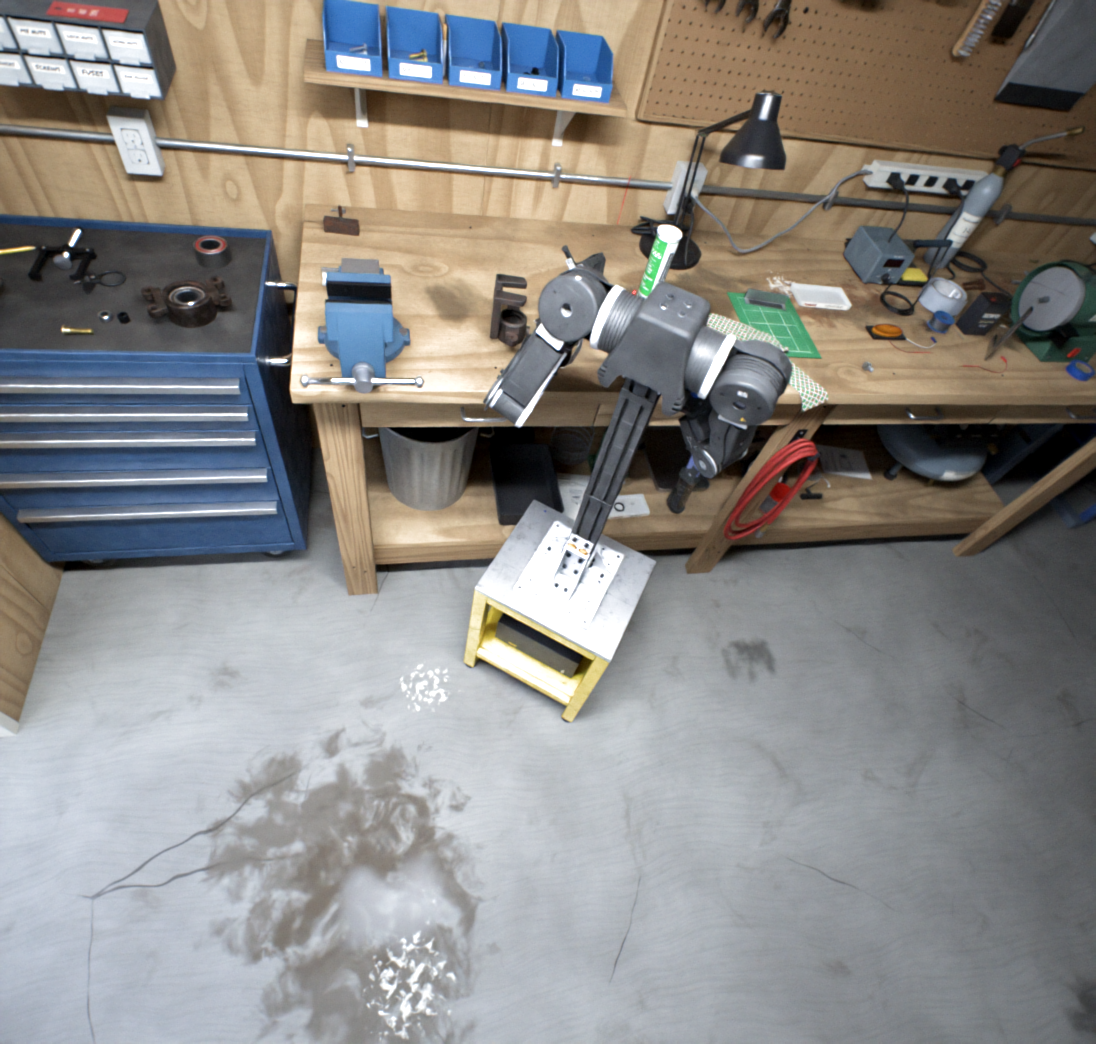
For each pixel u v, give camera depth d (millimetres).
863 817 1794
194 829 1515
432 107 1403
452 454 1688
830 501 2192
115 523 1616
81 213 1468
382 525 1838
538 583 1503
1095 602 2420
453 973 1435
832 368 1485
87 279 1320
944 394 1500
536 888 1560
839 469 2293
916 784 1877
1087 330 1631
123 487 1512
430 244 1512
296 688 1746
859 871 1707
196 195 1476
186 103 1323
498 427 2084
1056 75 1511
